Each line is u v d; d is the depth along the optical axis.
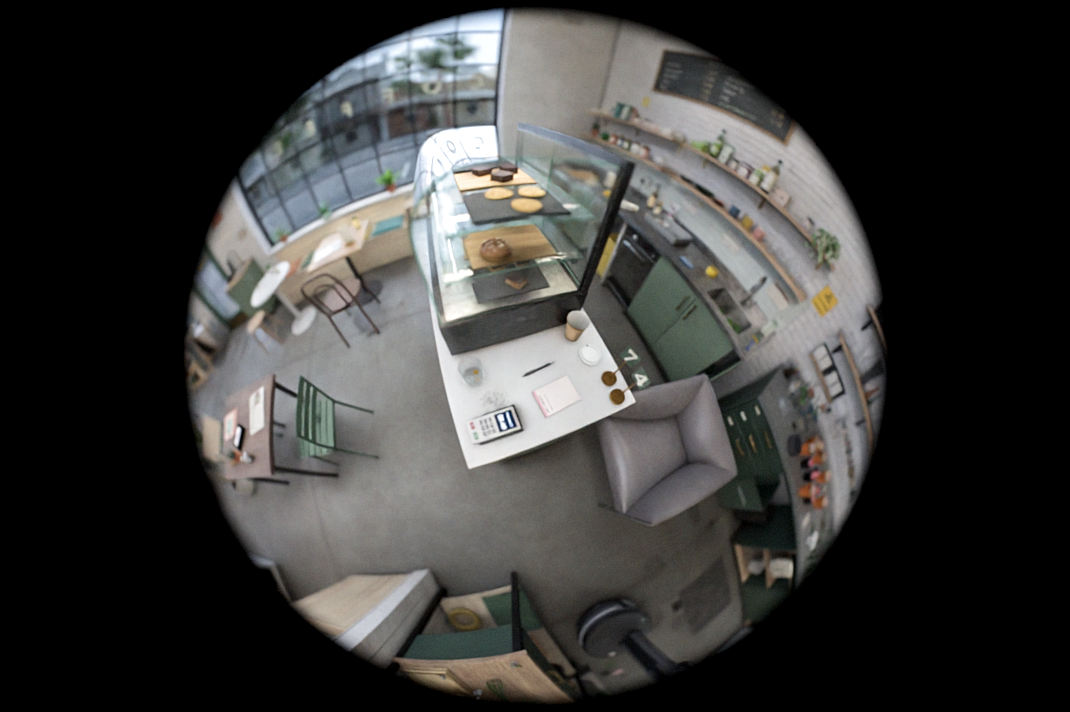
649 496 0.950
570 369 0.858
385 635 0.278
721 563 1.041
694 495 0.815
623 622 0.715
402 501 1.237
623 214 1.649
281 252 1.506
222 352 1.292
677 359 1.663
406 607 0.544
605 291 2.387
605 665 0.554
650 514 0.810
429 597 0.771
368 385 1.610
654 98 1.026
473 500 1.328
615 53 0.821
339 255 1.344
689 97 0.742
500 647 0.366
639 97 1.142
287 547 0.666
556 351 0.889
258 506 0.721
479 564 1.095
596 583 1.065
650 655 0.360
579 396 0.801
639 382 0.664
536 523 1.293
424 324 1.952
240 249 0.946
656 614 0.856
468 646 0.366
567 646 0.727
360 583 0.674
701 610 0.780
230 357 1.323
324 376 1.570
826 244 0.423
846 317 0.481
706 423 1.049
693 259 1.477
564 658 0.585
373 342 1.805
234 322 1.473
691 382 1.116
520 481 1.432
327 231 1.779
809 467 0.629
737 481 1.192
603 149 0.399
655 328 1.821
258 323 1.236
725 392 1.747
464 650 0.336
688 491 0.842
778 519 0.872
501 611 0.807
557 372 0.847
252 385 0.729
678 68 0.545
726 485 1.310
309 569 0.653
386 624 0.343
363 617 0.323
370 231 2.007
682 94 0.767
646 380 0.629
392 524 1.133
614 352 2.015
